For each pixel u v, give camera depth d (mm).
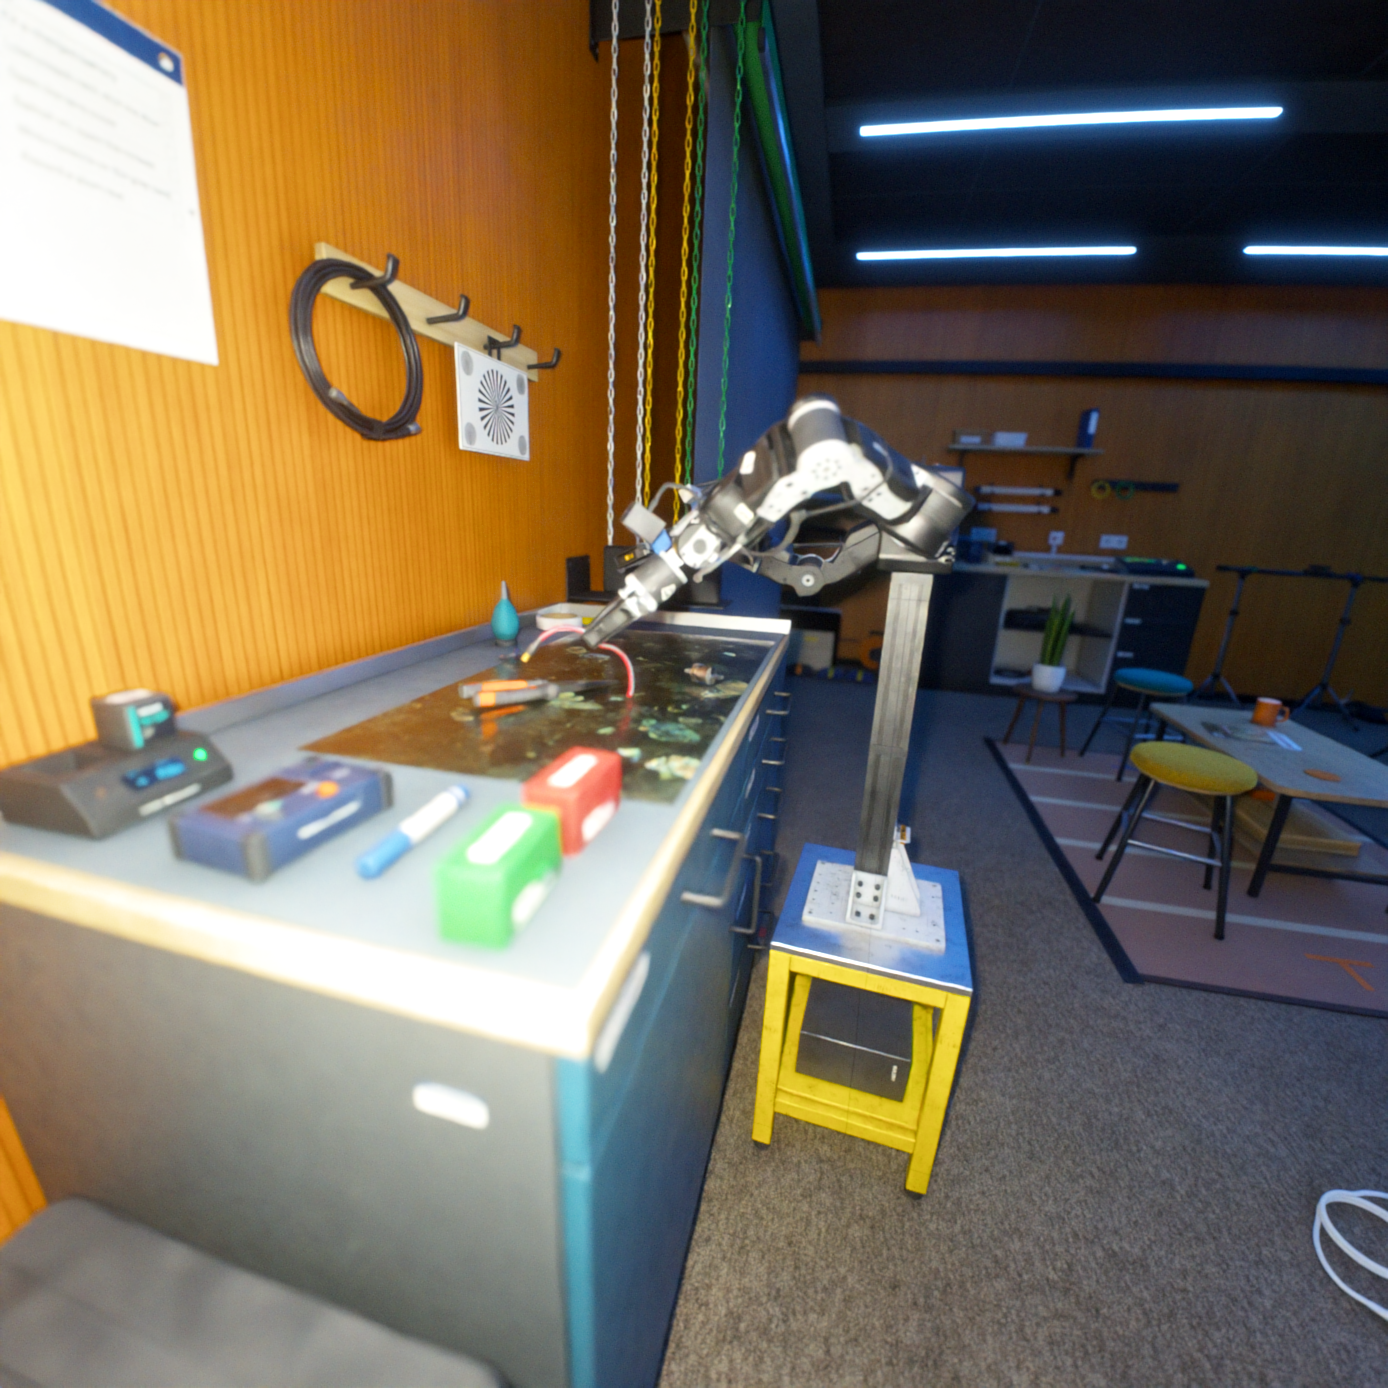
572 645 1213
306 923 389
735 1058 1385
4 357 507
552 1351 435
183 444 666
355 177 841
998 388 4401
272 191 726
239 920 393
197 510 690
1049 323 4221
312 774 526
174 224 622
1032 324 4246
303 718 754
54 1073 500
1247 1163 1166
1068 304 4165
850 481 706
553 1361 439
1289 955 1768
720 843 775
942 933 1072
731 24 1482
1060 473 4453
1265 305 3903
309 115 758
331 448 863
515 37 1152
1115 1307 937
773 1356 874
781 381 3281
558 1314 420
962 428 4525
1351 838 2094
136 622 640
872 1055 1113
